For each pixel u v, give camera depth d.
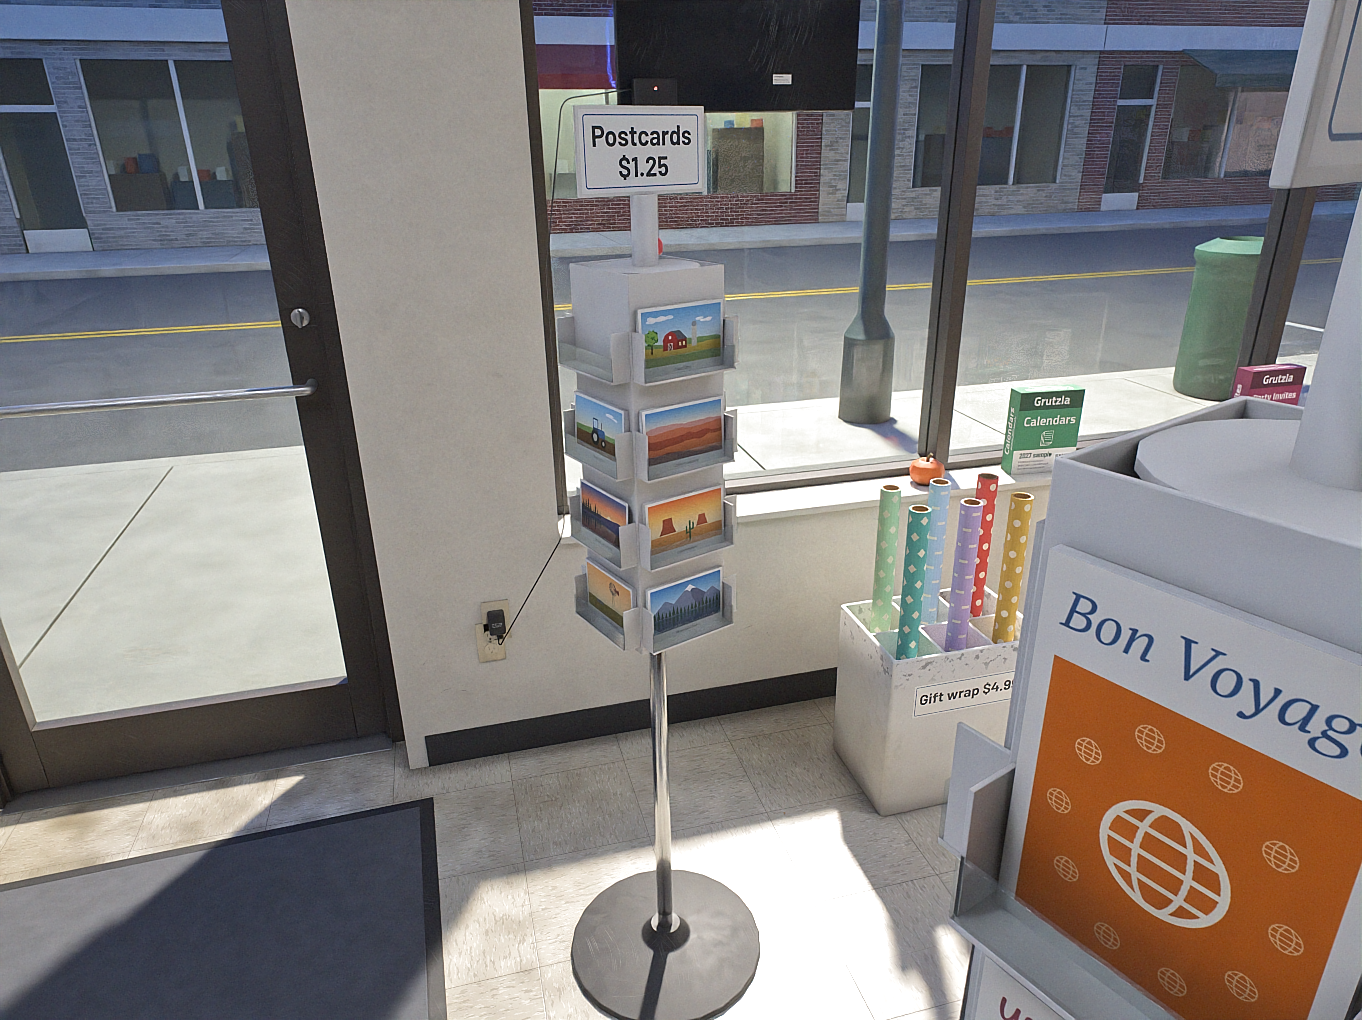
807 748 2.515
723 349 1.398
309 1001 1.788
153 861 2.146
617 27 1.967
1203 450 0.355
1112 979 0.368
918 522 2.027
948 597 2.422
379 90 1.850
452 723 2.439
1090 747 0.350
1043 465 2.678
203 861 2.143
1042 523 0.366
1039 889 0.389
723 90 2.072
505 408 2.160
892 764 2.198
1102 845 0.356
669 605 1.493
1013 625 2.212
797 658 2.666
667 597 1.485
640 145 1.307
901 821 2.242
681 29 2.001
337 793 2.371
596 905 1.992
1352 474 0.312
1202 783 0.316
